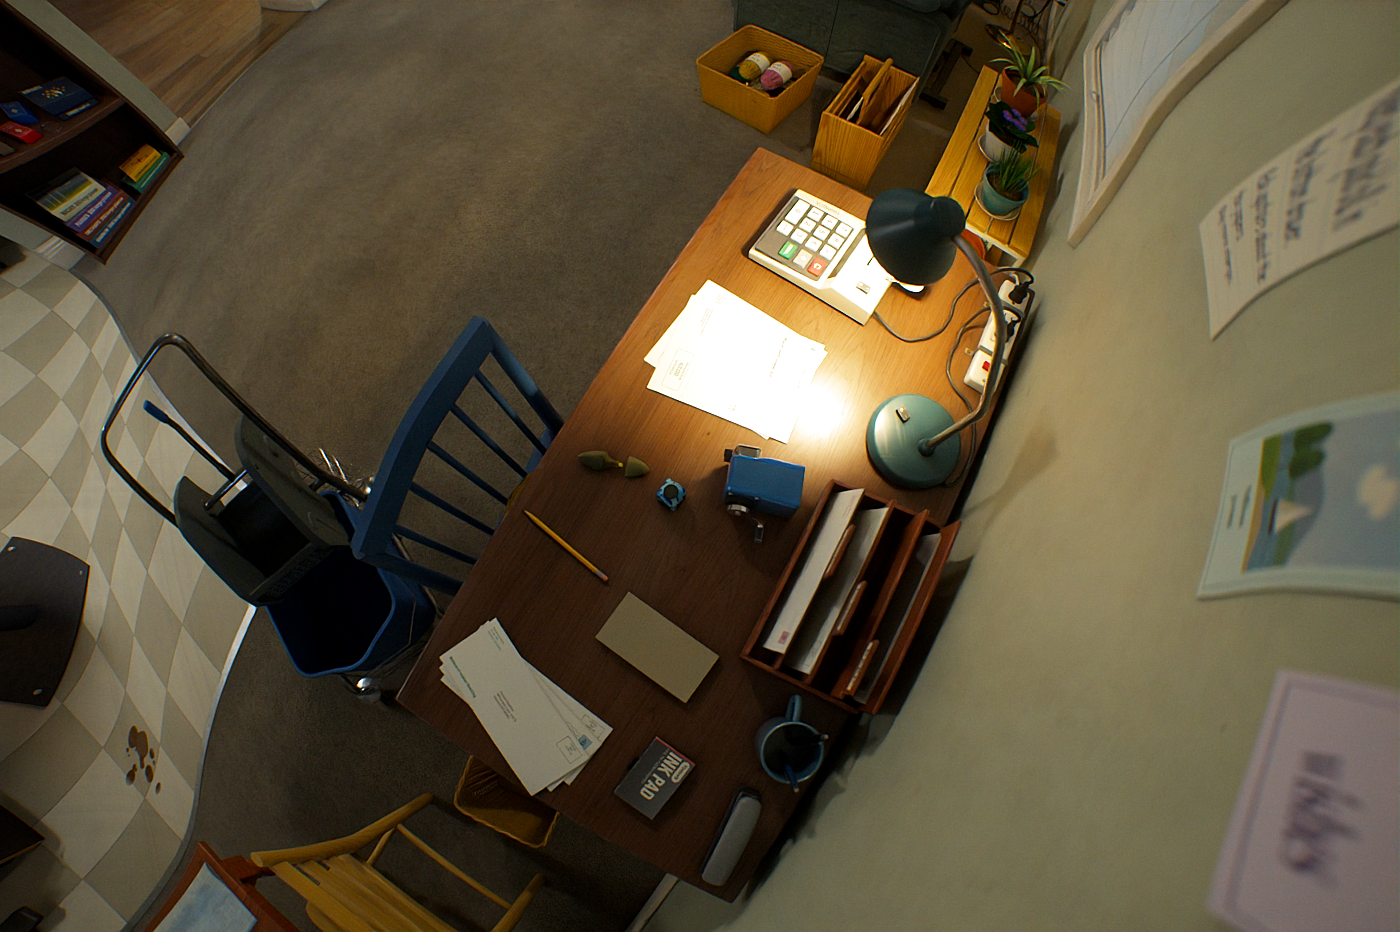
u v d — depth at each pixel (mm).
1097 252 825
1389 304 218
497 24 2308
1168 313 500
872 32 1812
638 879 1497
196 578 1708
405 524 1747
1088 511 546
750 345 1044
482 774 1438
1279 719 174
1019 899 299
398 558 956
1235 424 312
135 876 1397
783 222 1065
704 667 911
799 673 883
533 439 1240
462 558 1148
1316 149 301
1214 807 183
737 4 1982
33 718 1544
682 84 2150
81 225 1980
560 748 888
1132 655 357
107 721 1539
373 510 856
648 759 875
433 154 2091
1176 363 456
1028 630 552
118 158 2113
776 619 890
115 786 1476
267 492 1080
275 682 1629
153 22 2755
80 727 1532
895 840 552
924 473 963
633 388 1031
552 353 1869
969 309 1063
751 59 1998
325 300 1944
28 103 1868
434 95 2185
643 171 2037
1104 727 344
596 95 2143
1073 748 368
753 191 1128
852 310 1031
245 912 772
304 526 1148
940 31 1628
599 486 992
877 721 828
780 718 866
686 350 1044
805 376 1030
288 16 2687
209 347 1923
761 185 1132
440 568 1715
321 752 1579
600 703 910
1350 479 192
